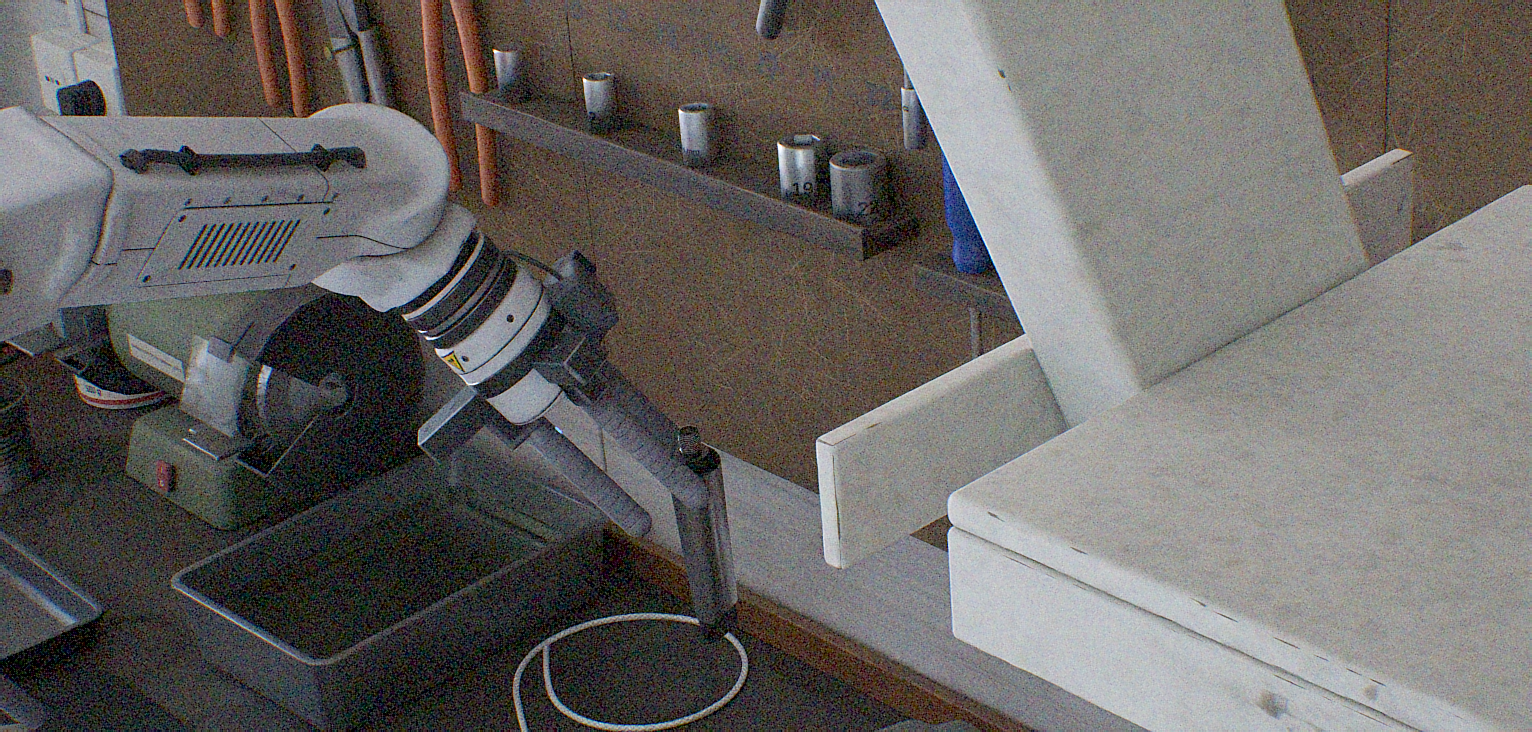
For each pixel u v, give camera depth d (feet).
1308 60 4.531
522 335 4.769
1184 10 1.164
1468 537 1.074
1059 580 1.106
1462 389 1.188
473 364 4.786
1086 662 1.110
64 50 8.104
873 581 6.182
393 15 6.646
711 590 5.123
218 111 7.508
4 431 7.433
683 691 6.307
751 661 6.401
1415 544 1.072
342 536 6.845
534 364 4.765
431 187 4.663
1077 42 1.122
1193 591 1.054
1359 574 1.055
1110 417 1.191
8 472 7.478
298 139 4.471
